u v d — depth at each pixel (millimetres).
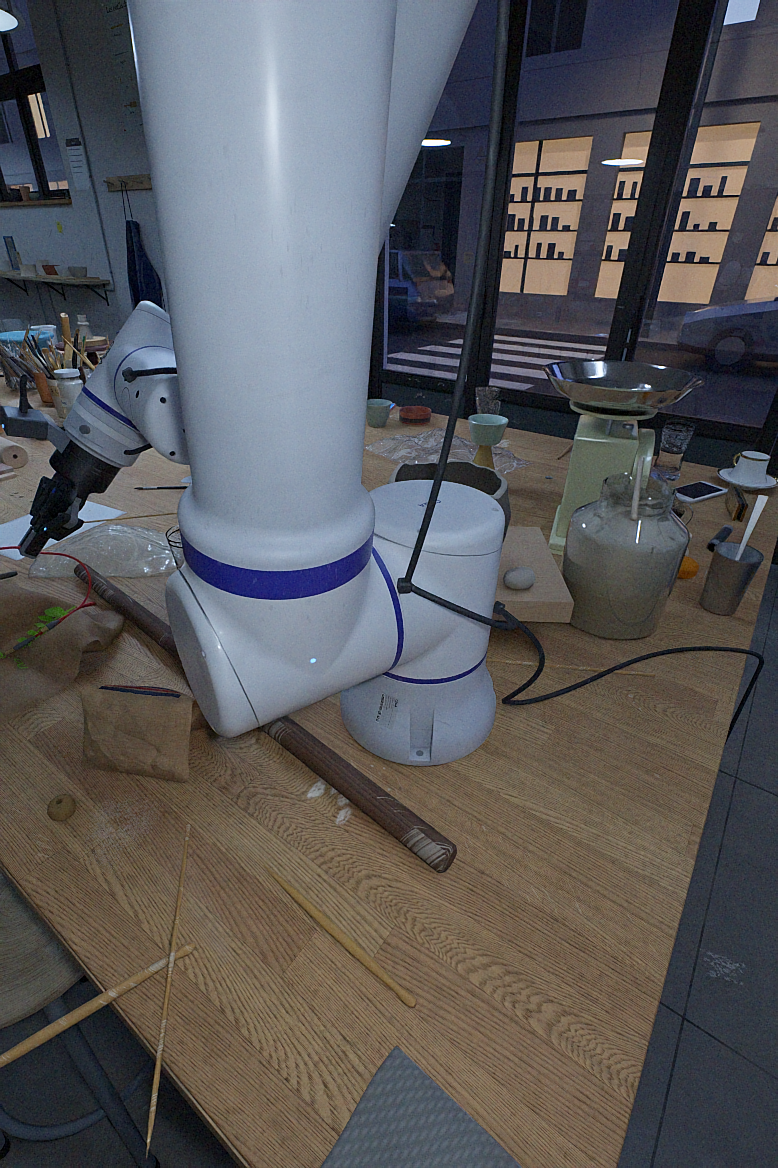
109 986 444
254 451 352
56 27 3577
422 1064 404
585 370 1085
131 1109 977
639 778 626
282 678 456
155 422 564
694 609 922
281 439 348
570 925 489
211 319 308
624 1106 386
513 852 547
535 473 1467
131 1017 427
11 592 774
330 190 278
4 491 1311
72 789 603
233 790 604
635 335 2539
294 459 358
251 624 427
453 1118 370
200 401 345
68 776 617
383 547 518
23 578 976
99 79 3547
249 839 555
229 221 276
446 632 557
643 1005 438
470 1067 403
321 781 616
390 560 515
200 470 381
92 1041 1059
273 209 273
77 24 3466
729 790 1573
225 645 429
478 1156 353
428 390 3304
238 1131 372
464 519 539
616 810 590
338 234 293
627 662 790
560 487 1384
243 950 468
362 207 296
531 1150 367
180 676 762
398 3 348
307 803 592
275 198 270
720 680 770
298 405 337
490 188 320
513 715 707
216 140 257
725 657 814
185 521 410
